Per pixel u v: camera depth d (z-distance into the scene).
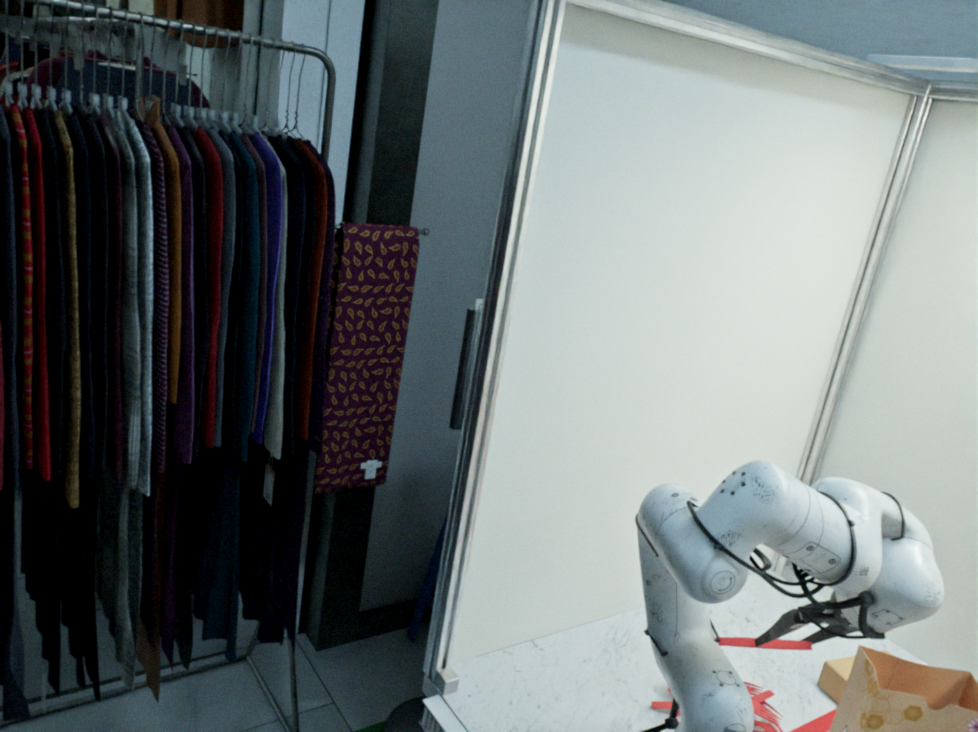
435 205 2.237
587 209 1.196
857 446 1.688
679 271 1.351
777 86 1.333
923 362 1.570
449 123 2.178
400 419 2.413
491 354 1.147
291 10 1.898
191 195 1.472
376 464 2.137
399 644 2.546
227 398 1.611
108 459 1.565
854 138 1.492
